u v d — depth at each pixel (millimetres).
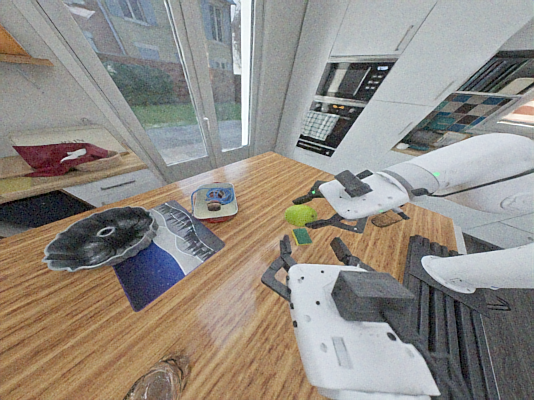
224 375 284
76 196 722
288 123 2019
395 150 1409
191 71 1020
